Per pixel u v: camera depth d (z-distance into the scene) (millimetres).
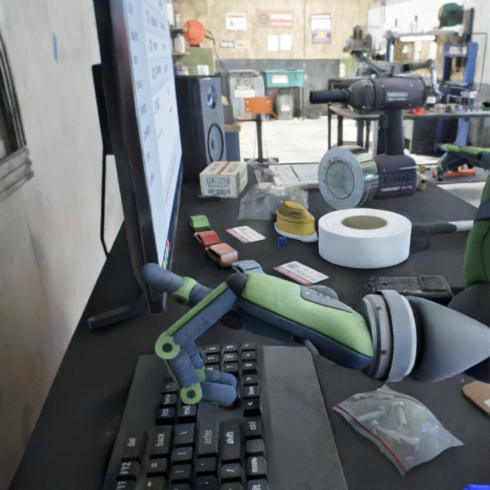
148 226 503
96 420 466
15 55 1281
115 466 392
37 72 1445
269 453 408
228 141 3240
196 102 1205
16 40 1298
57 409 479
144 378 498
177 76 1230
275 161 6140
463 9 6874
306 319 334
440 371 338
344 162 1039
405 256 827
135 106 457
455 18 6891
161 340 331
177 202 897
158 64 728
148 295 534
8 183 1144
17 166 1207
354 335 331
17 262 1198
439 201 1153
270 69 10908
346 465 417
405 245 815
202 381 350
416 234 889
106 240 2233
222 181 1162
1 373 1052
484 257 359
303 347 567
